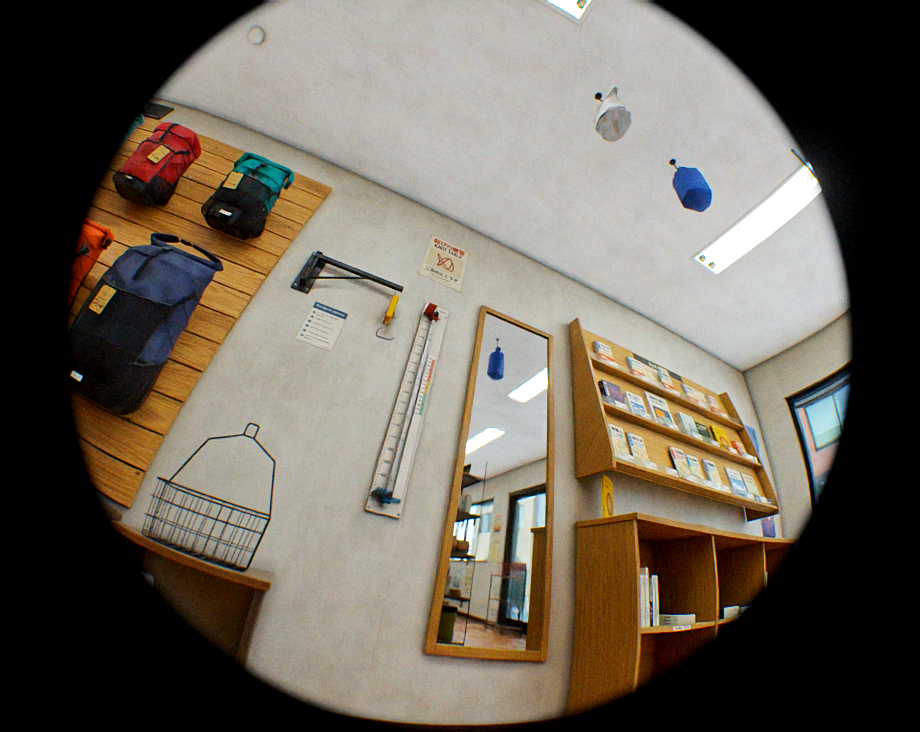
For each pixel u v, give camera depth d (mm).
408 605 1053
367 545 1101
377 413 1353
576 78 1469
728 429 2211
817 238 1781
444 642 1023
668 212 1918
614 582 1145
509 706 978
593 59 1389
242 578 698
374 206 1964
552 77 1485
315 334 1410
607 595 1145
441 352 1634
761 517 1861
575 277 2436
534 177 1906
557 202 2005
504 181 1955
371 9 1341
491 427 1525
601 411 1588
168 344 1003
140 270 929
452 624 1062
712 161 1631
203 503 960
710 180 1713
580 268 2365
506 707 973
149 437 959
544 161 1823
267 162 1494
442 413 1472
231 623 826
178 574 829
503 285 2085
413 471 1296
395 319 1620
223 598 854
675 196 1832
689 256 2125
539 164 1841
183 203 1419
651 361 2303
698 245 2048
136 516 850
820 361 2289
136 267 932
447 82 1576
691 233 1993
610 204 1953
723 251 2129
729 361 2871
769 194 1676
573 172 1843
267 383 1232
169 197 1354
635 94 1470
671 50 1275
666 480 1527
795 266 1990
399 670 938
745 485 1864
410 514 1211
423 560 1147
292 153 1914
